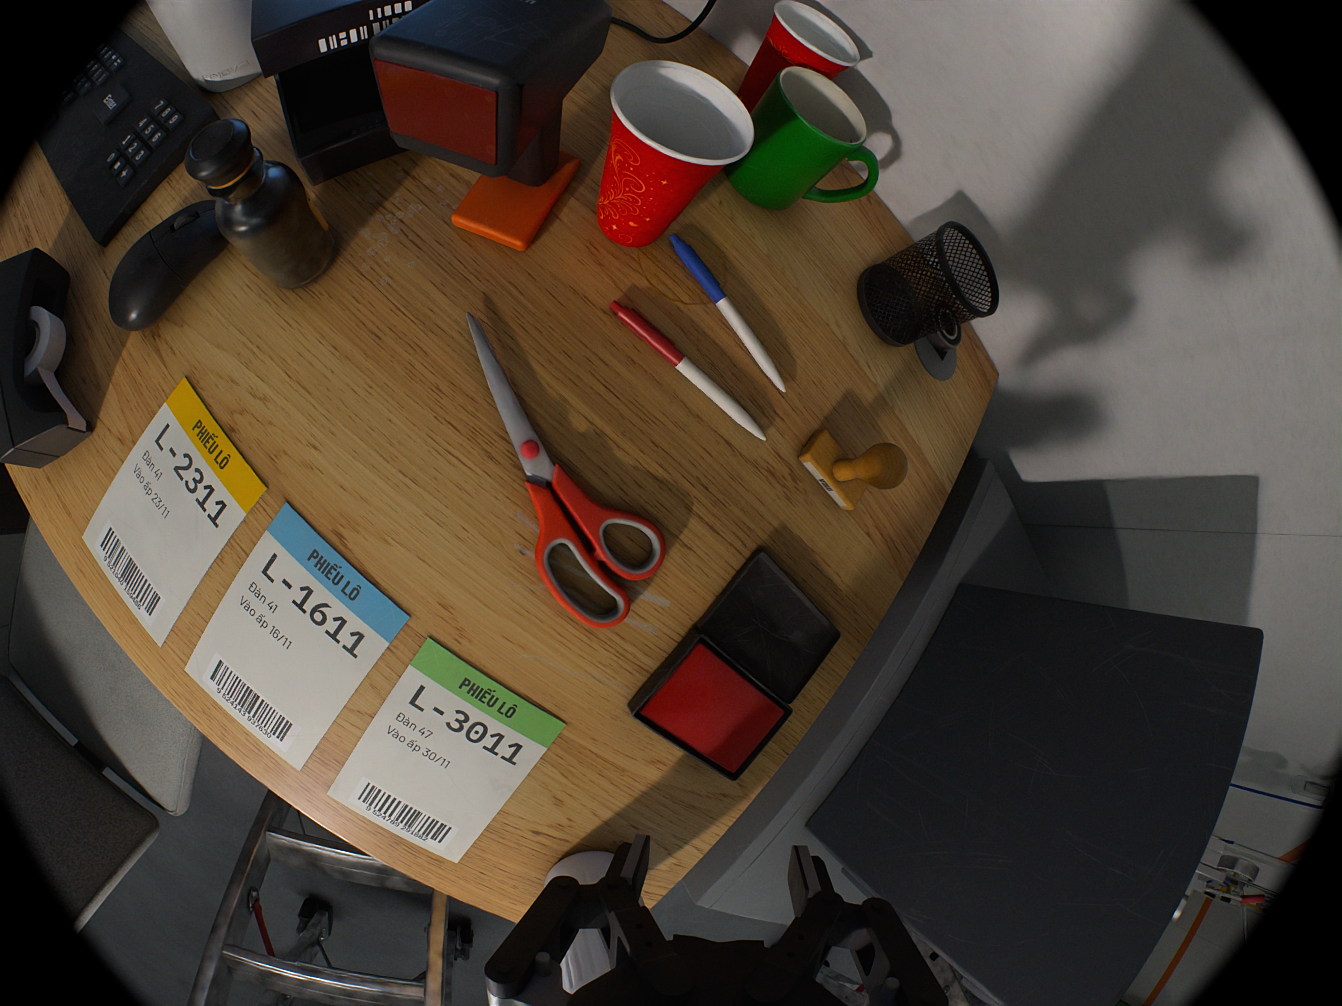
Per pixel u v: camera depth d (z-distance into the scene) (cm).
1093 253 23.8
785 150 23.5
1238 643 14.1
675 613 27.9
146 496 15.9
